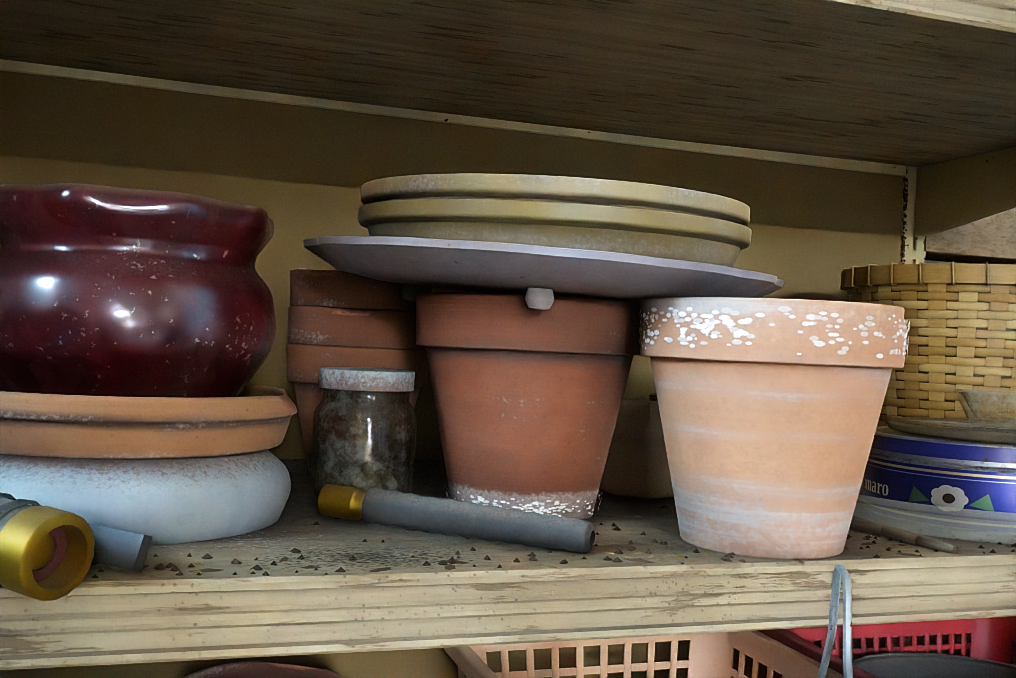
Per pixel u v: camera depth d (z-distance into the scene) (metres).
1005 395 0.810
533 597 0.491
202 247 0.544
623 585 0.506
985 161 0.996
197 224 0.533
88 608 0.427
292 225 0.883
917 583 0.562
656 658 1.000
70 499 0.487
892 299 0.845
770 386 0.524
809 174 1.050
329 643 0.457
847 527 0.561
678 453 0.568
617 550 0.539
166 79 0.844
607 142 0.977
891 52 0.679
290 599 0.454
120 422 0.490
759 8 0.604
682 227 0.565
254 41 0.720
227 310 0.543
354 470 0.653
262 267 0.875
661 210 0.564
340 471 0.650
